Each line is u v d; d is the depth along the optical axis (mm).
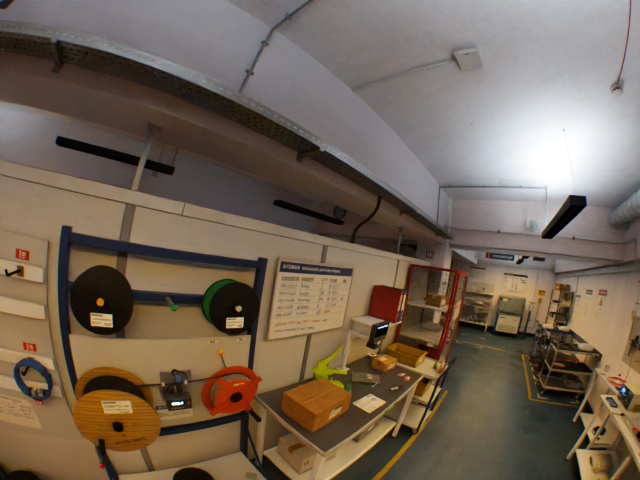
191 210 951
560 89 708
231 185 3983
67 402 412
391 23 786
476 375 3108
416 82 1211
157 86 586
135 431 478
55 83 301
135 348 687
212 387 860
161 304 866
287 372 1453
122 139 2443
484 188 2631
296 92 1106
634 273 1132
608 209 1590
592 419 650
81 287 475
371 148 1661
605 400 614
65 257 490
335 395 1166
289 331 1419
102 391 427
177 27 572
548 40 465
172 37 577
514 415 1742
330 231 5134
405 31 818
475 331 6126
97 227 642
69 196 533
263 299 1286
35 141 1309
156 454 700
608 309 1673
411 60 1026
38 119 1242
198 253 920
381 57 1062
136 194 755
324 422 1017
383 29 840
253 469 928
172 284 906
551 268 5329
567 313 3565
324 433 951
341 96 1372
